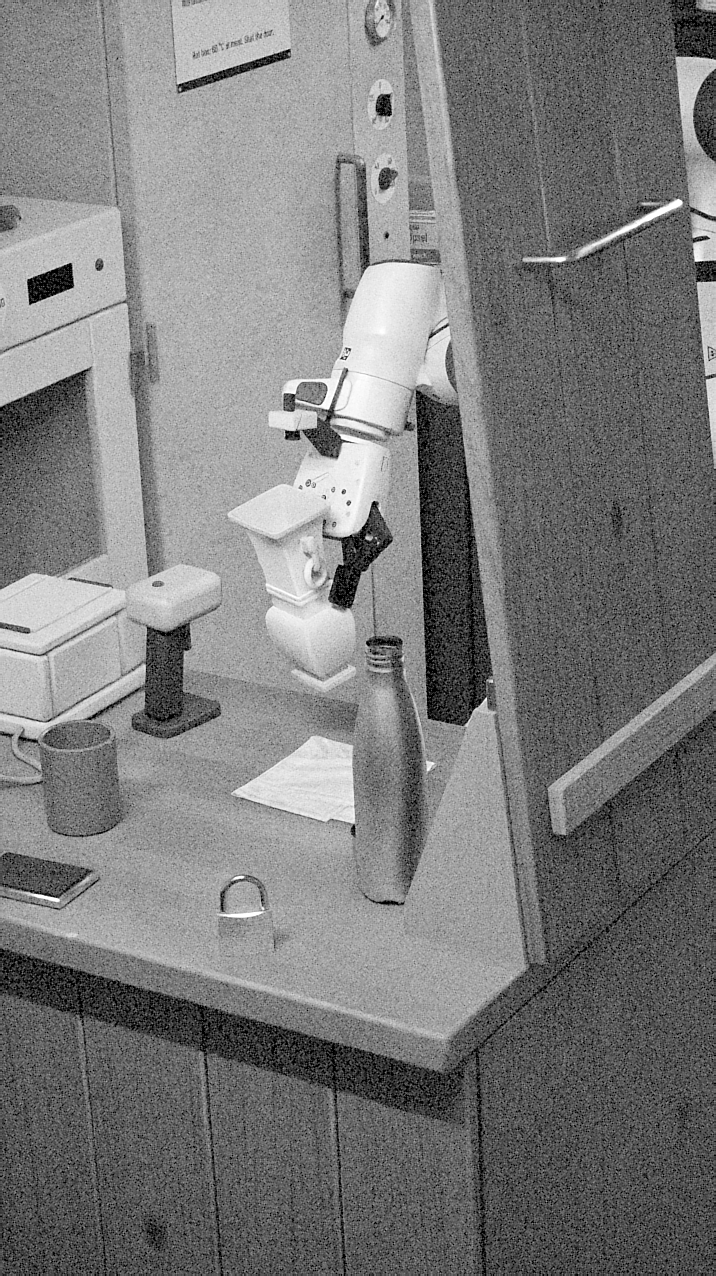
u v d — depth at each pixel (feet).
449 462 15.837
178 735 9.766
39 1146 9.009
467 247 7.387
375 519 9.190
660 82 8.264
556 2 7.701
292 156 13.968
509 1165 8.246
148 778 9.441
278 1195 8.494
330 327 14.549
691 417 8.596
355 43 14.295
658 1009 9.023
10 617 9.806
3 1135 9.085
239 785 9.358
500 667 7.779
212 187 13.414
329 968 8.149
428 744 9.604
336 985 8.053
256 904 8.546
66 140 13.006
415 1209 8.207
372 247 14.775
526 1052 8.216
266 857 8.844
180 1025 8.462
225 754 9.598
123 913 8.528
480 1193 8.131
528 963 8.141
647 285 8.284
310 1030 8.018
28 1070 8.908
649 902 8.814
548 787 7.963
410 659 15.887
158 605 9.570
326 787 9.275
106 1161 8.857
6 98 13.109
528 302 7.684
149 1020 8.527
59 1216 9.077
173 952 8.281
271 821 9.088
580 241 7.913
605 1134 8.823
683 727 8.580
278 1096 8.346
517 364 7.656
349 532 9.171
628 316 8.194
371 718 8.286
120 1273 9.009
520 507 7.726
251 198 13.717
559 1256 8.673
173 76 12.992
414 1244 8.259
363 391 9.208
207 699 9.955
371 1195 8.284
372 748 8.302
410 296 9.234
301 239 14.168
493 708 7.877
